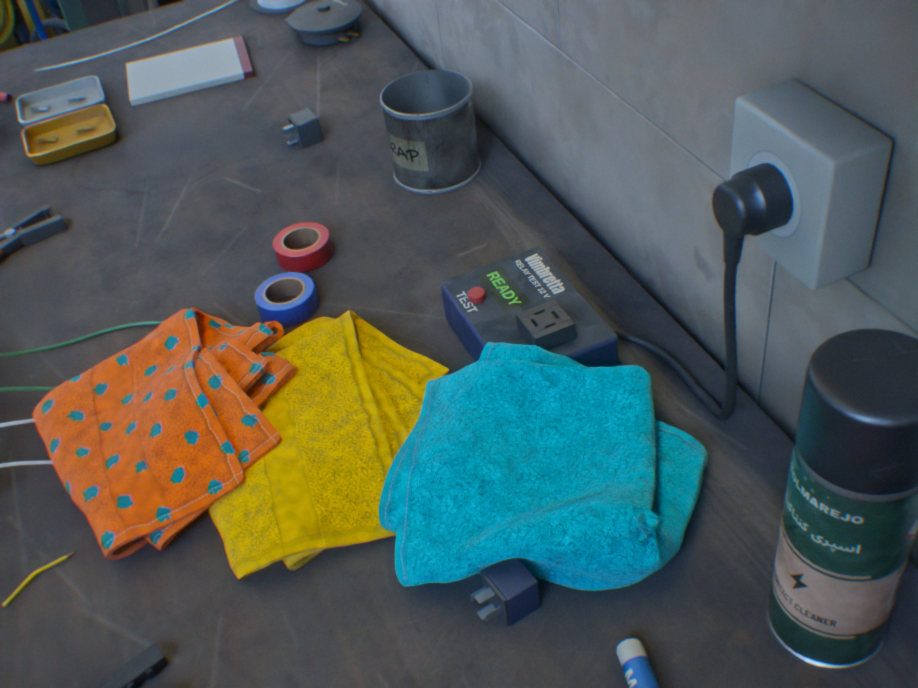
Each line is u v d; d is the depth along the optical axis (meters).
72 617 0.658
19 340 0.882
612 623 0.606
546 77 0.902
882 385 0.450
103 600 0.665
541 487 0.645
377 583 0.648
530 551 0.593
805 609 0.542
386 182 0.999
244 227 0.971
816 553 0.510
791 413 0.711
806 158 0.526
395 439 0.707
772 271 0.670
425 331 0.825
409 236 0.927
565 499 0.629
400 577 0.627
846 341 0.473
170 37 1.323
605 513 0.590
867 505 0.471
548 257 0.878
